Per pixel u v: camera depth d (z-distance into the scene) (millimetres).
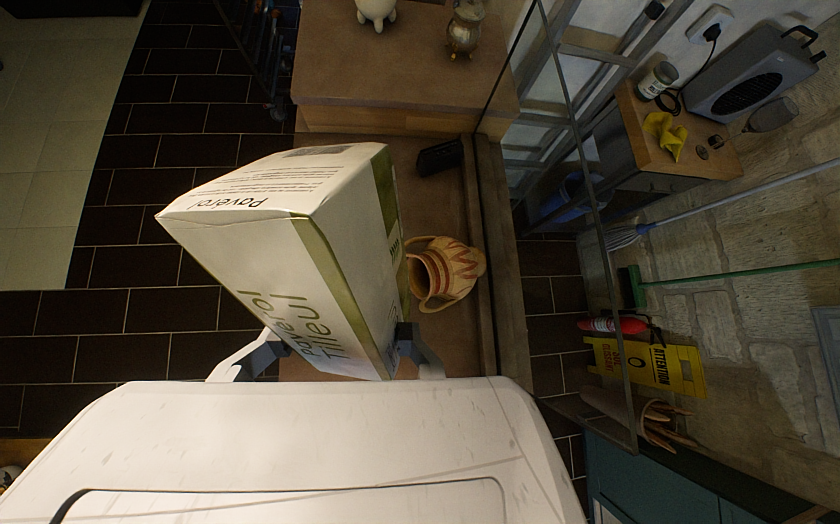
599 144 931
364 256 78
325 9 509
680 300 1027
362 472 67
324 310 83
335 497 63
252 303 89
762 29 575
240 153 1446
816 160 617
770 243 732
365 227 77
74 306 1151
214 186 69
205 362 1202
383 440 75
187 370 1181
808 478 628
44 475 55
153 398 78
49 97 1337
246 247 62
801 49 574
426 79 505
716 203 828
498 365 497
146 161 1353
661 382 1077
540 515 58
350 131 570
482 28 565
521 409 86
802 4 530
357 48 497
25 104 1305
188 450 66
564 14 546
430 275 382
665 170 756
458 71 523
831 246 599
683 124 774
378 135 588
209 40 1577
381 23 494
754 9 556
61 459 59
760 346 761
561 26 563
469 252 415
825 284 612
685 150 747
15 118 1280
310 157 84
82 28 1461
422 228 553
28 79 1338
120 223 1266
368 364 122
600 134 922
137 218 1285
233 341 1242
